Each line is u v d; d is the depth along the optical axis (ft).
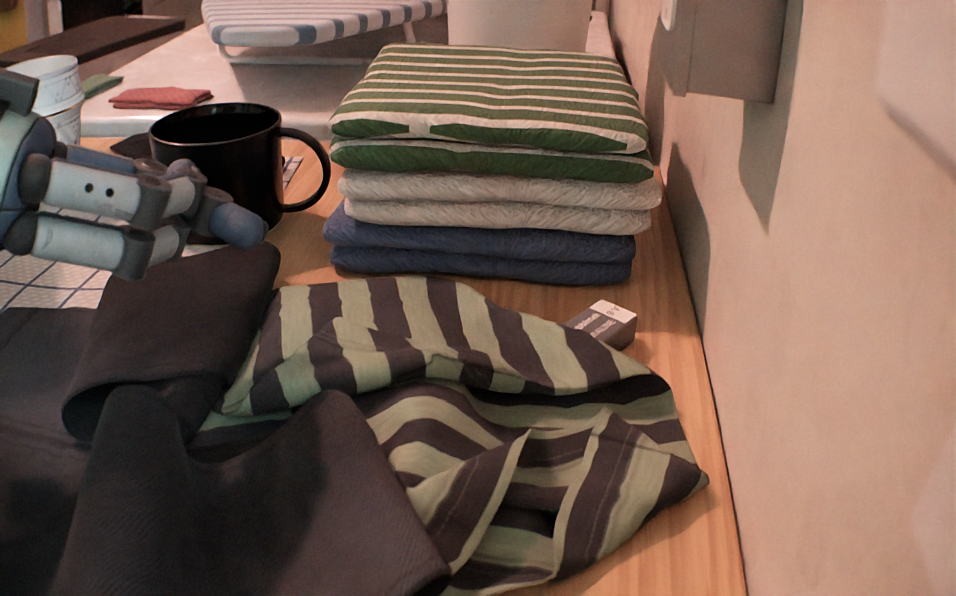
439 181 1.507
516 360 1.319
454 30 2.383
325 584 0.888
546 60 1.886
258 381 1.145
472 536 0.954
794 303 0.934
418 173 1.523
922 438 0.549
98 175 0.930
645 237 1.828
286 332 1.295
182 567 0.844
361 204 1.544
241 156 1.622
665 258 1.742
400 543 0.874
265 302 1.418
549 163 1.466
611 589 0.961
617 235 1.600
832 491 0.732
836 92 0.802
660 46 1.227
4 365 1.283
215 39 2.433
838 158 0.797
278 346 1.268
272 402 1.140
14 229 0.886
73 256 0.948
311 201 1.795
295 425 1.104
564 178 1.522
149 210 0.980
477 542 0.954
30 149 0.885
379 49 3.205
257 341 1.347
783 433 0.924
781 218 1.014
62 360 1.309
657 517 1.073
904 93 0.325
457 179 1.511
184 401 1.118
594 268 1.594
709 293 1.458
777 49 1.024
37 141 0.922
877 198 0.684
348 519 0.933
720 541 1.031
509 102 1.559
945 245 0.538
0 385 1.231
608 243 1.574
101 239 0.965
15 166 0.854
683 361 1.404
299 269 1.643
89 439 1.121
